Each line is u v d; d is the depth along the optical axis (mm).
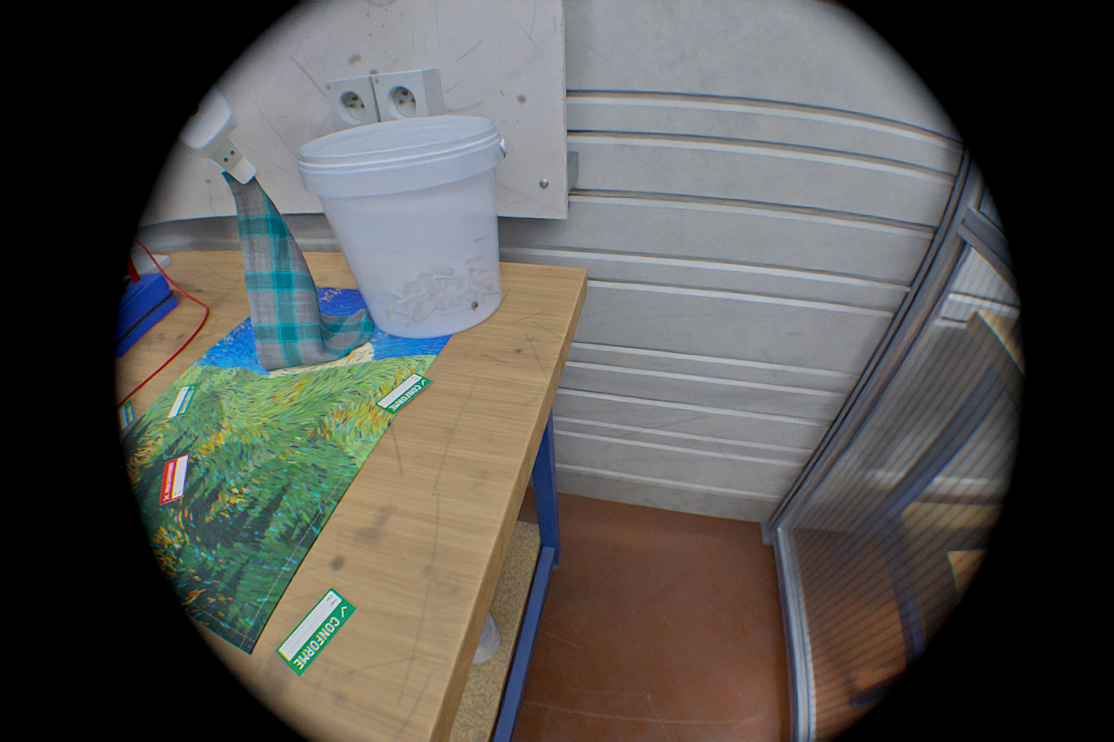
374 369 390
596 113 551
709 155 558
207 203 645
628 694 827
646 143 567
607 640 919
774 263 643
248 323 461
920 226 558
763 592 990
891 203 539
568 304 482
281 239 344
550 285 518
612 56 499
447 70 456
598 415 970
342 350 405
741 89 494
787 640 857
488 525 268
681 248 660
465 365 397
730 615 951
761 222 605
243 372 389
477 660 707
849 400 774
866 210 556
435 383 377
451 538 261
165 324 473
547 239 696
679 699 814
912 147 481
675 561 1066
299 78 481
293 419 339
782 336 729
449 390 370
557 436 1055
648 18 461
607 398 928
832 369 761
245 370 392
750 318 719
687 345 785
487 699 694
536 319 458
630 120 549
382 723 178
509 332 439
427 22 421
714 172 572
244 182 297
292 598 226
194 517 260
